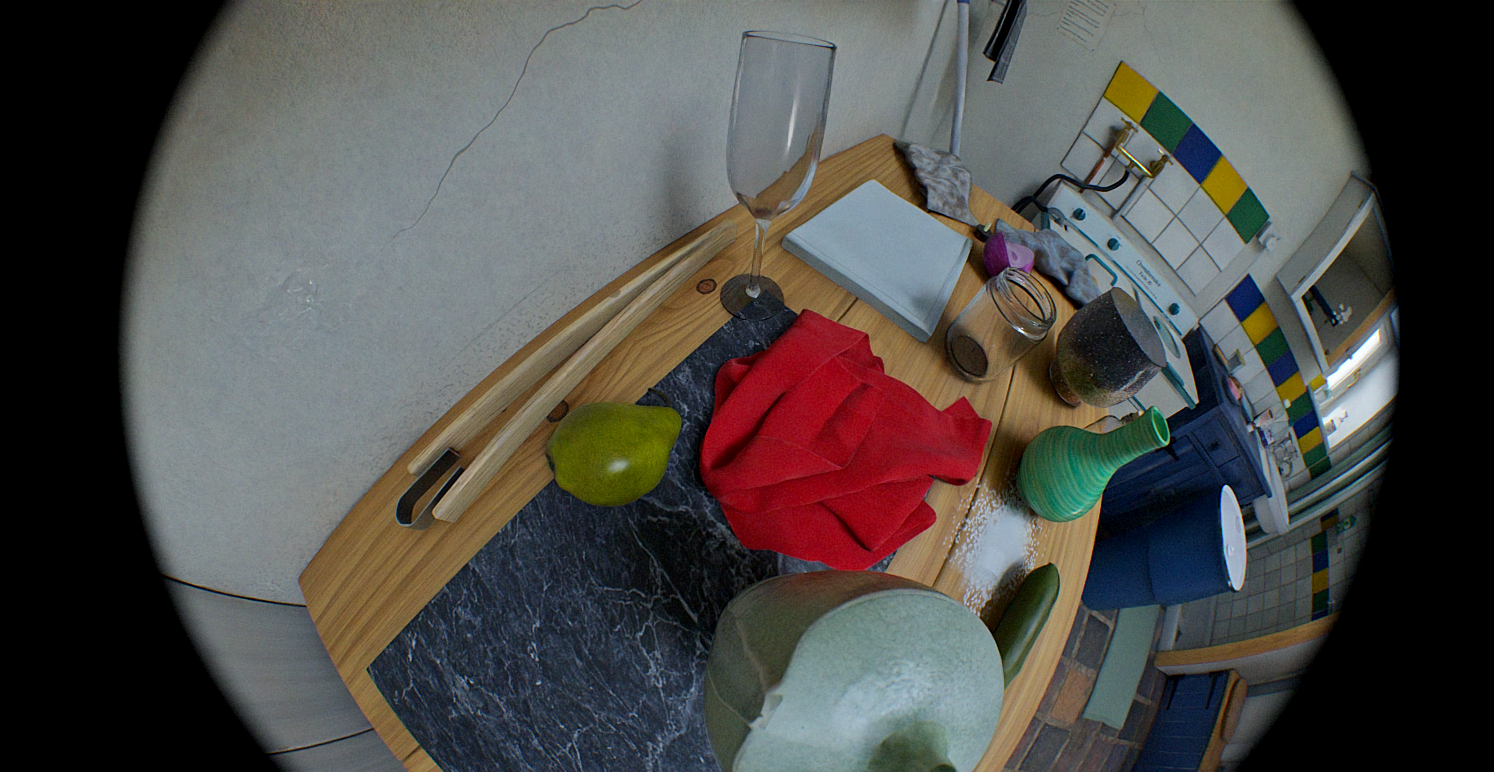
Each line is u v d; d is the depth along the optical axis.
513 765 0.087
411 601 0.133
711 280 0.328
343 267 0.103
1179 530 0.550
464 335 0.206
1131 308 0.240
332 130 0.063
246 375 0.057
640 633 0.166
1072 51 0.571
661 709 0.139
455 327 0.195
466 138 0.131
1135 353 0.212
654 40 0.179
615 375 0.262
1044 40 0.610
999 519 0.235
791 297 0.331
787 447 0.210
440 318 0.180
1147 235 0.727
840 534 0.217
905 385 0.279
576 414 0.186
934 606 0.073
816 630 0.068
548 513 0.196
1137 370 0.215
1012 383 0.319
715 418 0.236
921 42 0.486
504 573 0.167
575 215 0.235
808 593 0.087
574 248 0.254
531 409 0.212
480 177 0.153
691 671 0.157
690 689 0.150
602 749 0.114
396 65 0.072
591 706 0.131
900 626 0.068
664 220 0.325
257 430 0.067
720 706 0.064
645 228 0.310
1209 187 0.454
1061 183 0.810
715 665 0.082
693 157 0.297
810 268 0.358
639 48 0.176
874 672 0.060
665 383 0.263
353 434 0.143
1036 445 0.231
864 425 0.243
